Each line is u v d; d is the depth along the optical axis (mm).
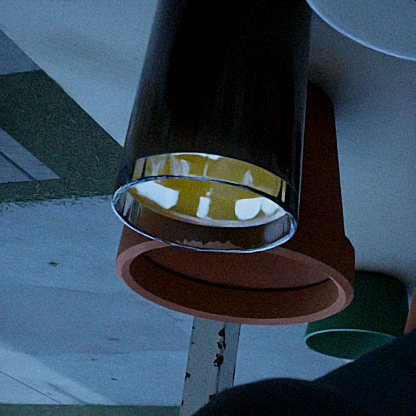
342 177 658
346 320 766
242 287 604
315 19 514
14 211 2894
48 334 3874
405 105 573
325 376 99
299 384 93
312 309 577
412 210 687
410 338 102
